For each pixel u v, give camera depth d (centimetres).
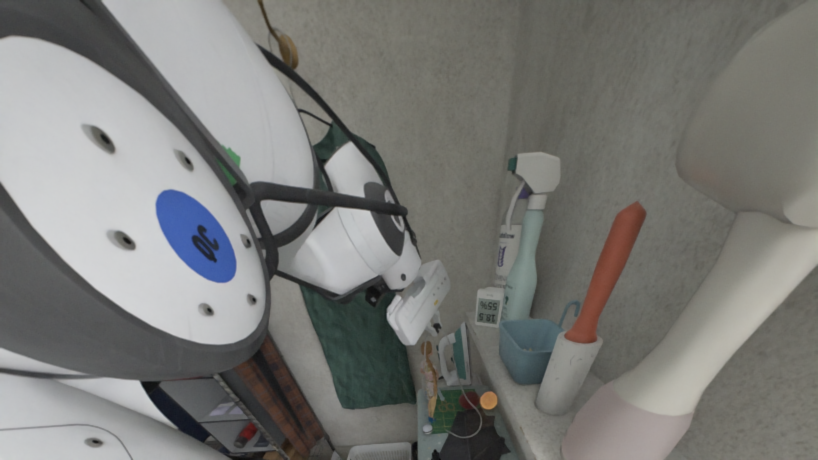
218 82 11.6
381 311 99.0
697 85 23.8
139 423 12.2
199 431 96.4
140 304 7.1
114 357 7.5
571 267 46.0
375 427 159.9
